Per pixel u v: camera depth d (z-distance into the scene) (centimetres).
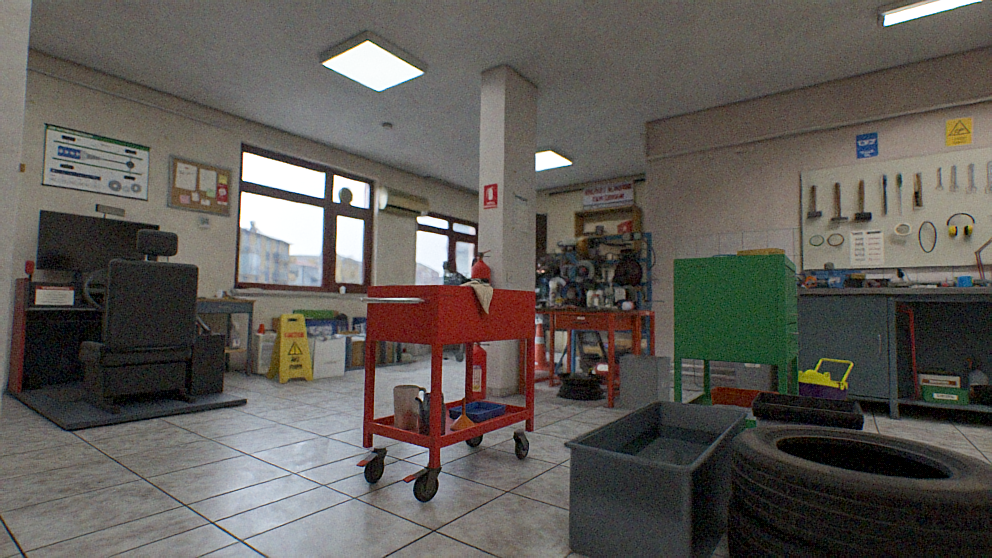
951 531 92.0
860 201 380.6
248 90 435.6
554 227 759.7
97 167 400.6
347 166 605.1
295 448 227.9
